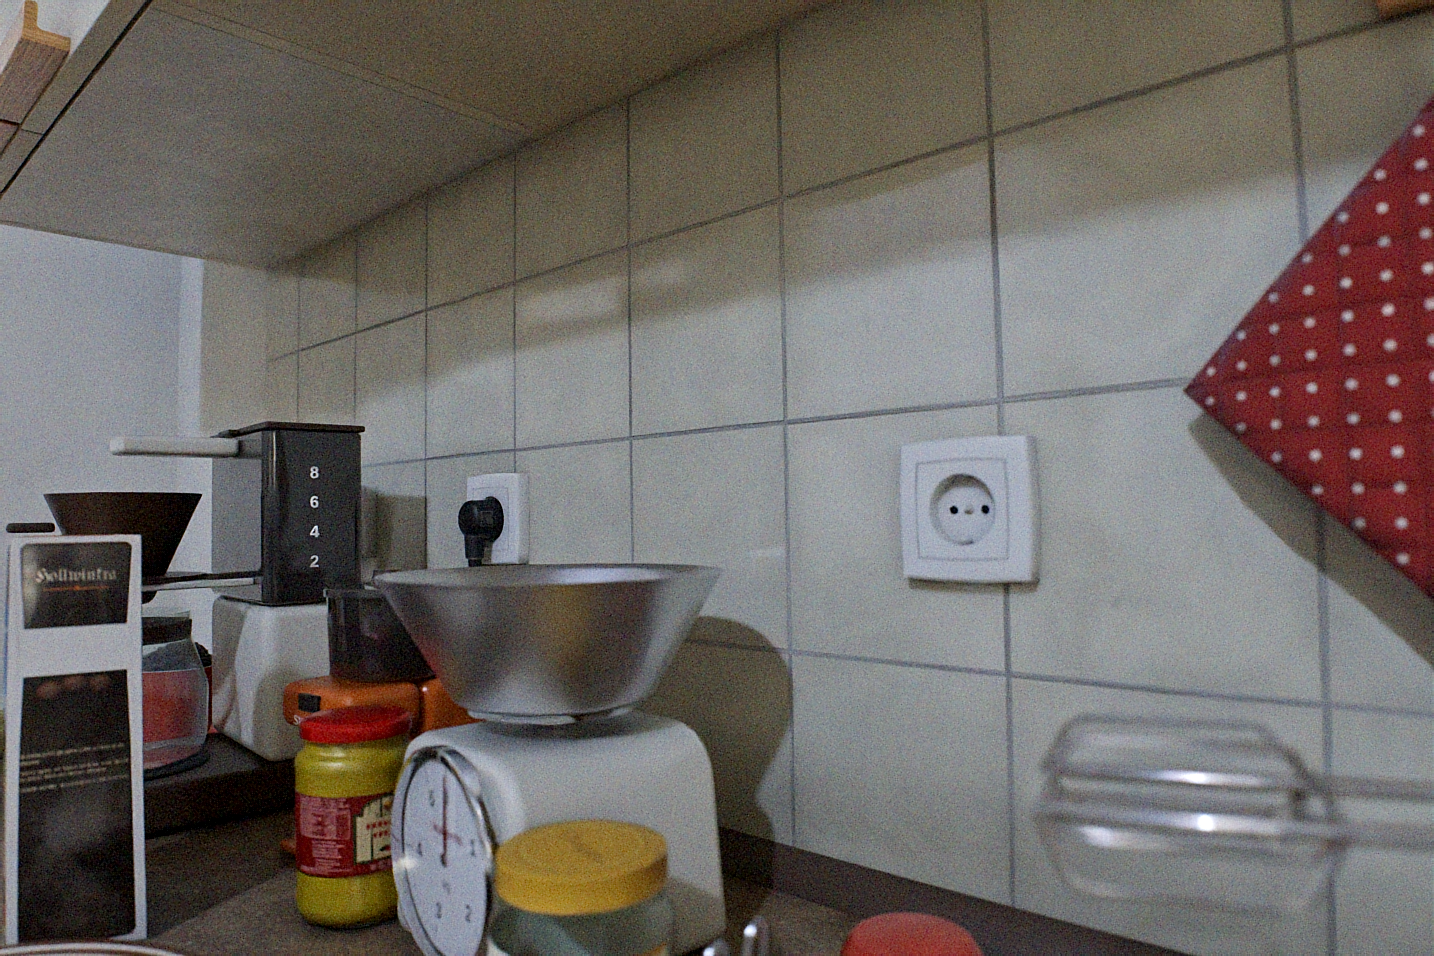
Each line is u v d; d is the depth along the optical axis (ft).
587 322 2.448
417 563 2.999
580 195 2.485
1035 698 1.598
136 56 2.075
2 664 4.048
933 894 1.700
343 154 2.686
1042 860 1.579
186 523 2.485
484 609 1.422
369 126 2.499
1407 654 1.239
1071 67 1.583
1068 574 1.566
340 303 3.430
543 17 1.972
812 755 1.916
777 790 1.975
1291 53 1.352
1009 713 1.630
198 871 2.018
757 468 2.039
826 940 1.668
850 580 1.866
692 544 2.166
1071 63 1.584
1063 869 0.763
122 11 1.898
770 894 1.882
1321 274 1.221
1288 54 1.355
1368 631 1.271
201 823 2.350
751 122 2.079
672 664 2.199
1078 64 1.575
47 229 3.270
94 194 2.940
